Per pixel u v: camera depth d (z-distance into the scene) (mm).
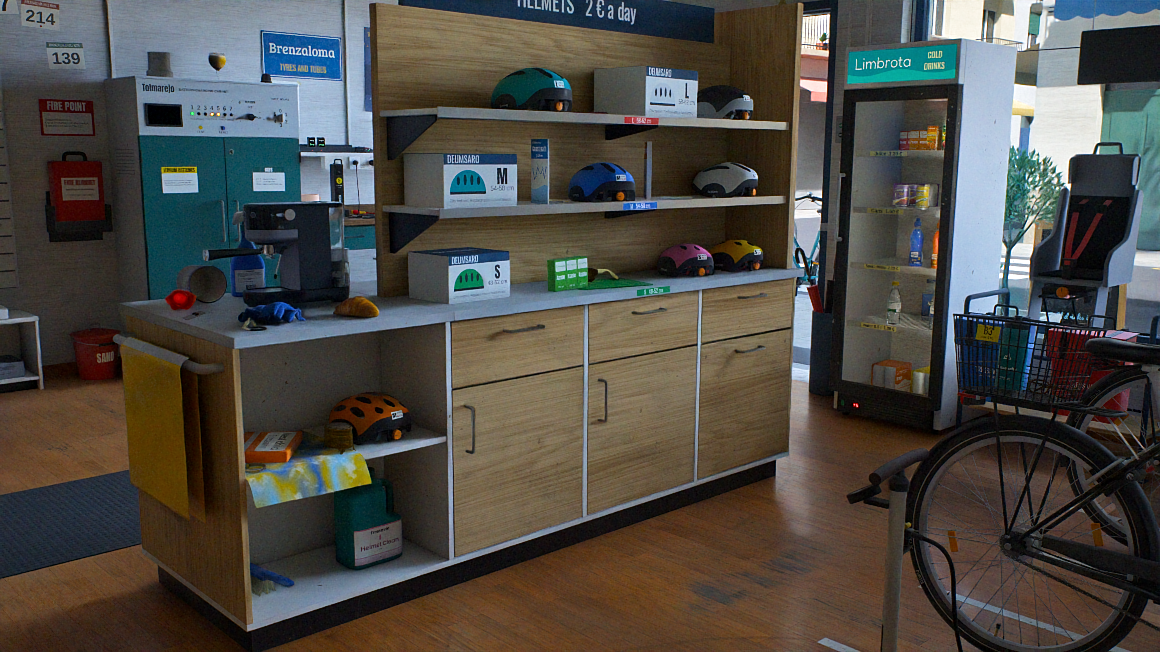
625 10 3818
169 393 2687
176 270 6078
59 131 6008
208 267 3134
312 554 3167
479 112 3035
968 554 3486
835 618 2996
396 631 2895
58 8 5927
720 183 3967
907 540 2407
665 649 2801
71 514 3801
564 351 3345
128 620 2952
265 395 3025
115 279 6341
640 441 3657
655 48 3942
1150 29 4625
